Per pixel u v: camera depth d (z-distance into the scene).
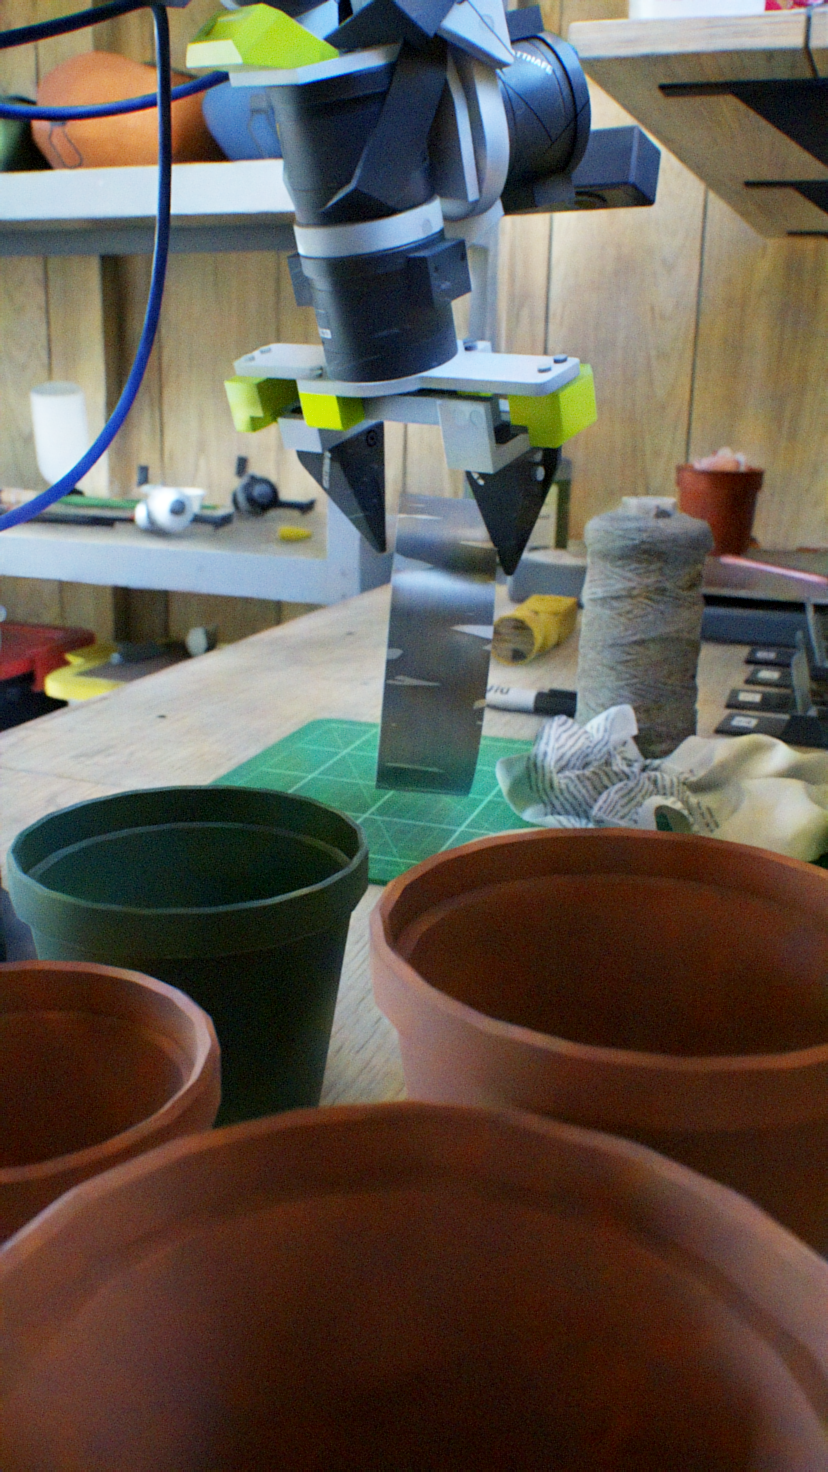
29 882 0.327
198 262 1.859
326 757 0.733
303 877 0.395
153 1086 0.294
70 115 0.491
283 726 0.807
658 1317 0.188
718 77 0.699
